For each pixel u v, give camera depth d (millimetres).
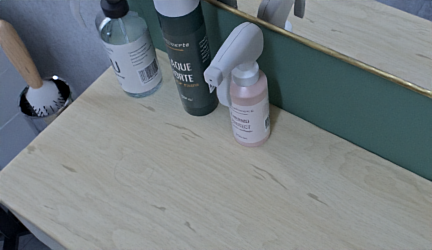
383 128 621
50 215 626
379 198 628
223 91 553
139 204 632
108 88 746
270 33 612
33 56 1205
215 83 521
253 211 622
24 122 1014
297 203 627
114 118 713
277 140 683
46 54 1147
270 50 636
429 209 617
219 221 615
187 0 554
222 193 638
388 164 656
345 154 667
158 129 699
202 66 637
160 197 637
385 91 571
